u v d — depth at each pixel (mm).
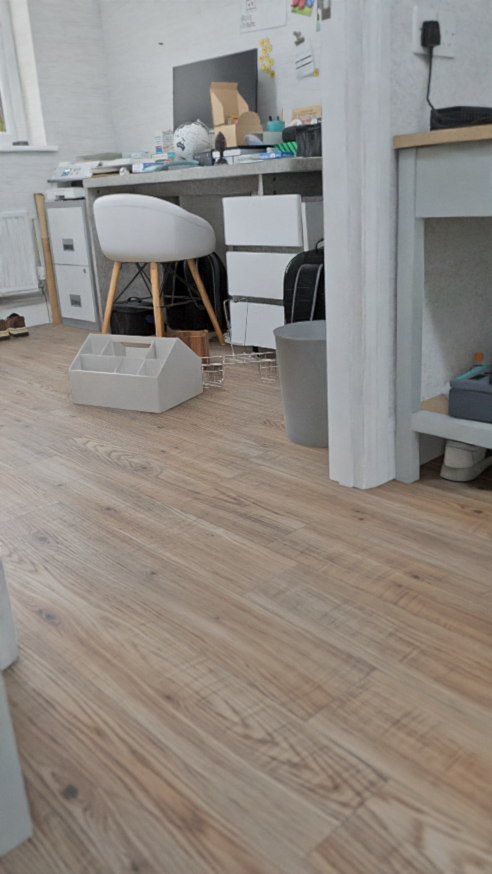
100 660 1097
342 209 1476
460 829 777
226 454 1923
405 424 1631
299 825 794
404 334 1570
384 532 1445
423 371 1726
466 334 1824
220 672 1054
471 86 1628
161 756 903
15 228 3849
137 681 1045
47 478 1830
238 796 836
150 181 3118
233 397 2449
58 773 885
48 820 819
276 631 1143
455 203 1409
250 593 1255
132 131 4085
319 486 1684
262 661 1073
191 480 1763
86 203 3534
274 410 2279
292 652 1089
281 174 2747
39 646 1141
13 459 1980
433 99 1544
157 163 3324
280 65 3194
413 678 1017
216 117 3035
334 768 868
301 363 1856
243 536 1463
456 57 1569
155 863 759
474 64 1619
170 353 2333
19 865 766
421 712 951
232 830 792
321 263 2360
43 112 3910
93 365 2477
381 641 1103
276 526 1498
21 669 1087
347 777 854
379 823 790
